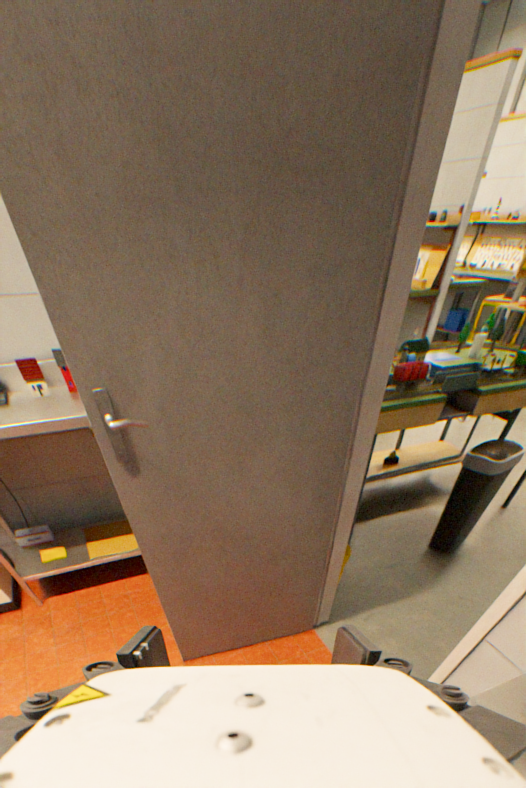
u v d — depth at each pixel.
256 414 0.908
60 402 1.452
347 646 0.116
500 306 2.921
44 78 0.477
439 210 3.282
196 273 0.670
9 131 0.500
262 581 1.434
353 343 0.844
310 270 0.716
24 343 1.450
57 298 0.642
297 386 0.884
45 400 1.469
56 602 2.012
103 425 0.824
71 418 1.353
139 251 0.626
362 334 0.835
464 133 2.911
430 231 3.417
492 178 4.501
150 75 0.498
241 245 0.658
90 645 1.809
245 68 0.516
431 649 1.781
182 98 0.520
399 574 2.155
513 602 0.755
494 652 0.861
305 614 1.725
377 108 0.580
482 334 2.009
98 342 0.706
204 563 1.262
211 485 1.028
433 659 1.741
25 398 1.487
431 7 0.522
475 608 1.966
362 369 0.898
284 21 0.496
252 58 0.511
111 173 0.553
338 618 1.922
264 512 1.162
